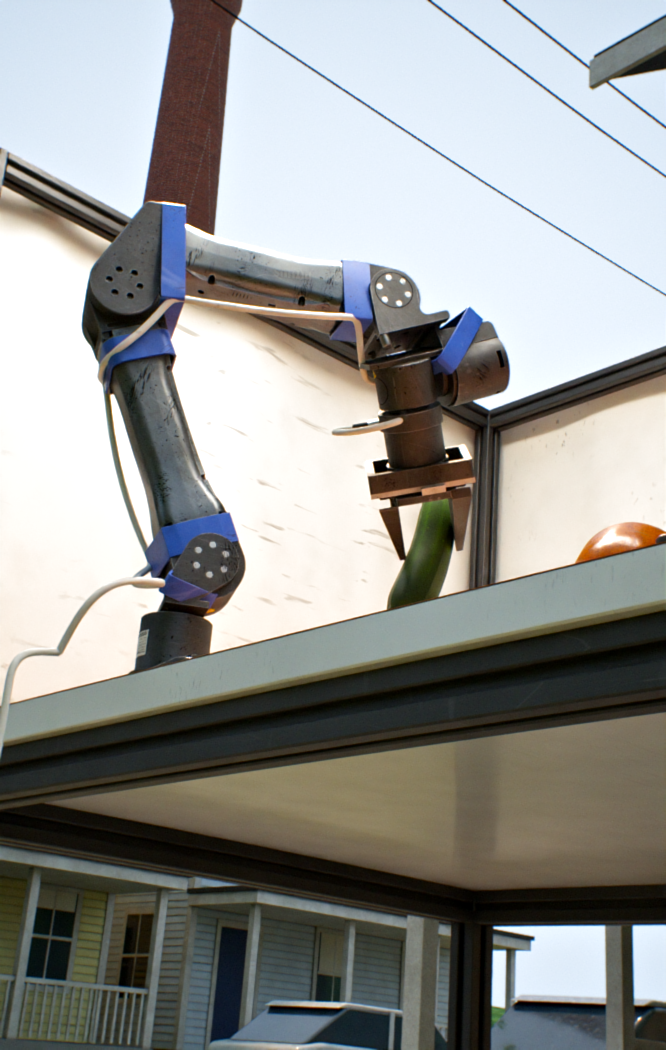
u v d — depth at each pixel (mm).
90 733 1113
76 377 1722
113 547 1692
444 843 1545
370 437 2062
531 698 782
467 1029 1853
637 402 2045
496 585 814
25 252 1705
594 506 2043
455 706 824
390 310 1281
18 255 1698
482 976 1893
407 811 1372
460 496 1299
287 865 1695
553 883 1780
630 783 1160
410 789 1263
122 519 1711
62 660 1614
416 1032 6369
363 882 1787
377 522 2028
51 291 1718
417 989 6438
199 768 1037
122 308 1208
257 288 1273
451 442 2193
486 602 816
